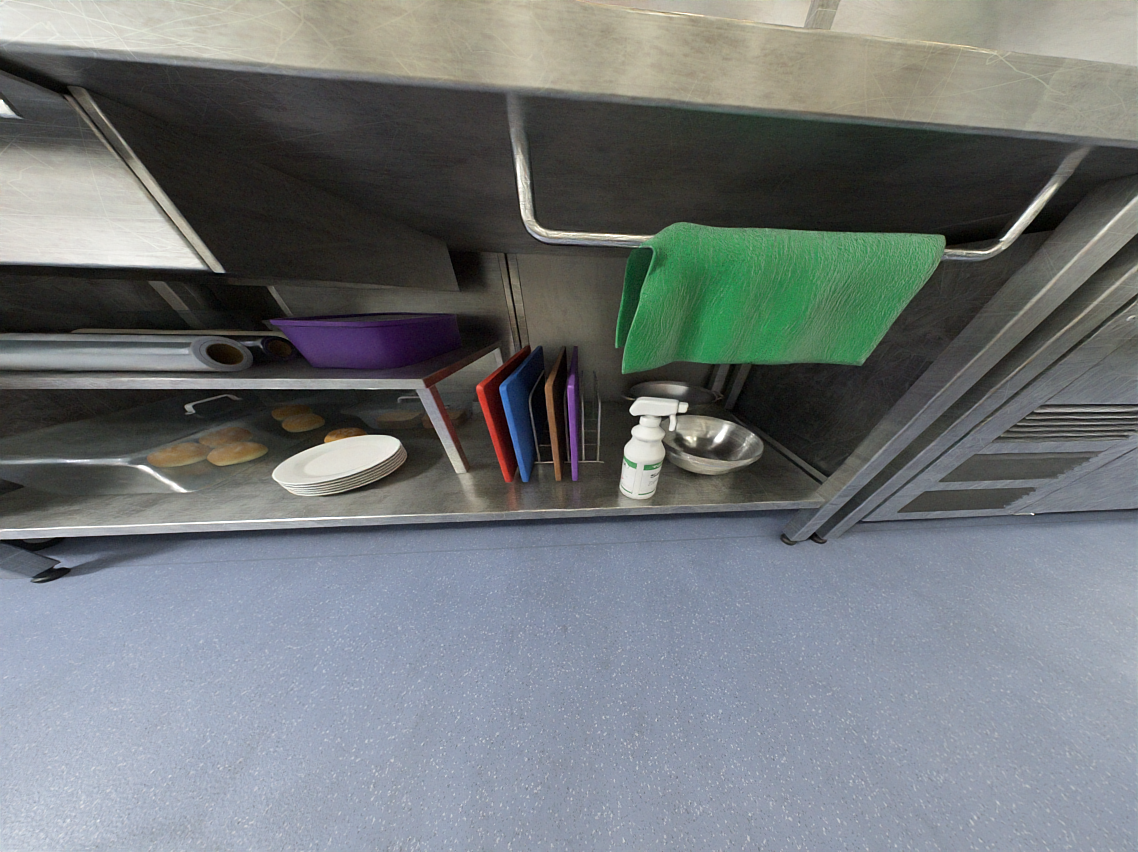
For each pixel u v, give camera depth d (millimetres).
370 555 615
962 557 648
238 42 146
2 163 186
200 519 467
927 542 688
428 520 500
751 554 642
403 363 511
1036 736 378
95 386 412
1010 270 393
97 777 327
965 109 182
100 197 200
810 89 171
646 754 354
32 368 411
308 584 550
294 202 292
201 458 623
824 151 218
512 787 328
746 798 324
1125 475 556
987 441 450
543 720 380
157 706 384
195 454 614
